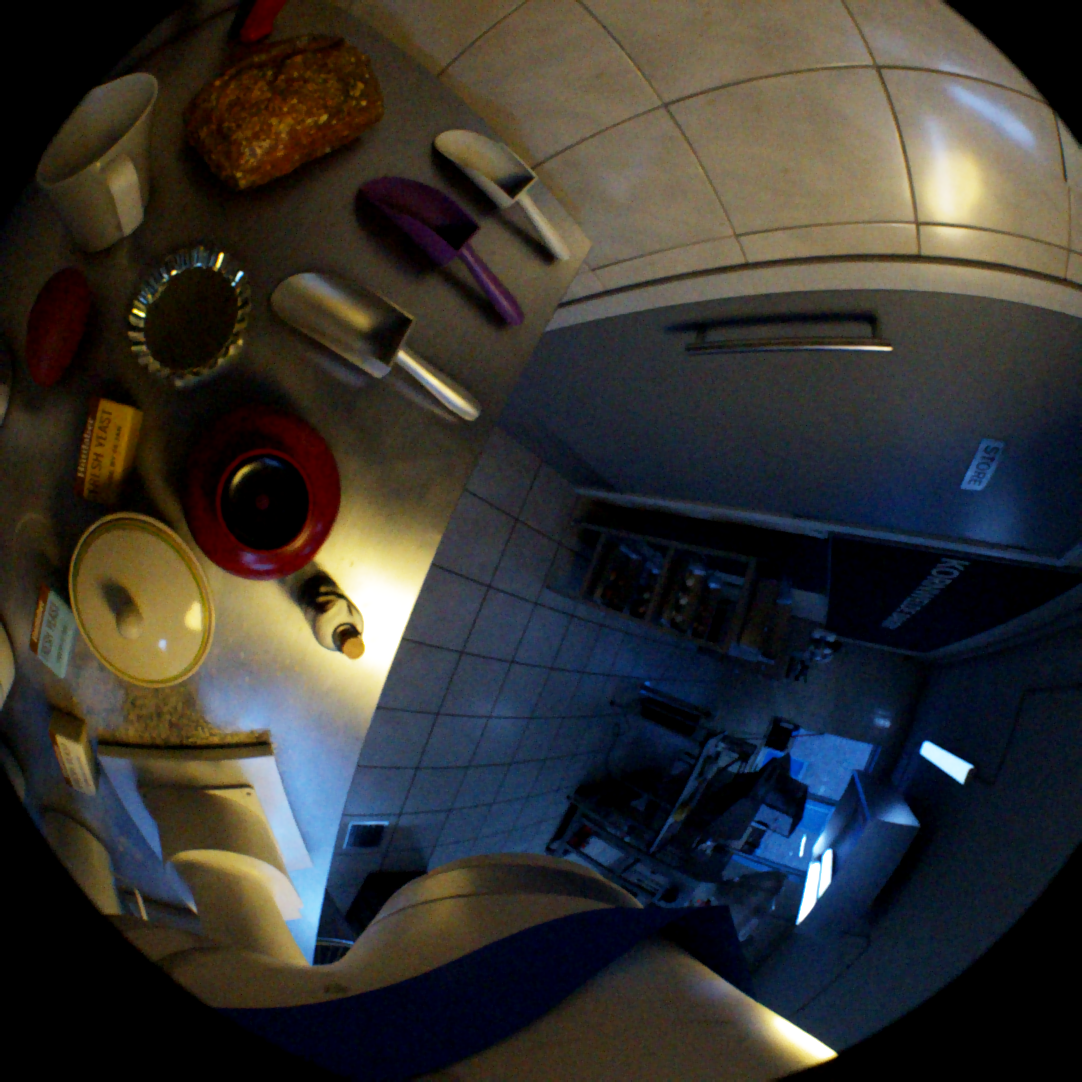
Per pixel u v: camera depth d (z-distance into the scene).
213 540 0.166
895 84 0.103
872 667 3.605
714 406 0.819
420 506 0.339
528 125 0.345
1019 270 0.165
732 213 0.381
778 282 0.437
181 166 0.109
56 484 0.095
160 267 0.128
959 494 0.605
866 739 3.204
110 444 0.119
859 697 3.539
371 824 1.141
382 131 0.230
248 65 0.072
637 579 1.869
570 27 0.192
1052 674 0.609
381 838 1.169
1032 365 0.245
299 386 0.245
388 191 0.255
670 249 0.483
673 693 3.185
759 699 4.373
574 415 1.143
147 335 0.143
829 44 0.106
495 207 0.343
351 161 0.222
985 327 0.277
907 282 0.311
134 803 0.093
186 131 0.087
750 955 2.088
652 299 0.580
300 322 0.228
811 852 2.367
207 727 0.187
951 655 2.184
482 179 0.296
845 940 0.907
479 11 0.173
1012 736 0.765
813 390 0.620
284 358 0.232
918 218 0.232
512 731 1.726
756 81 0.195
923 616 1.463
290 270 0.218
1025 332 0.222
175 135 0.086
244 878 0.110
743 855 3.421
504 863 0.064
